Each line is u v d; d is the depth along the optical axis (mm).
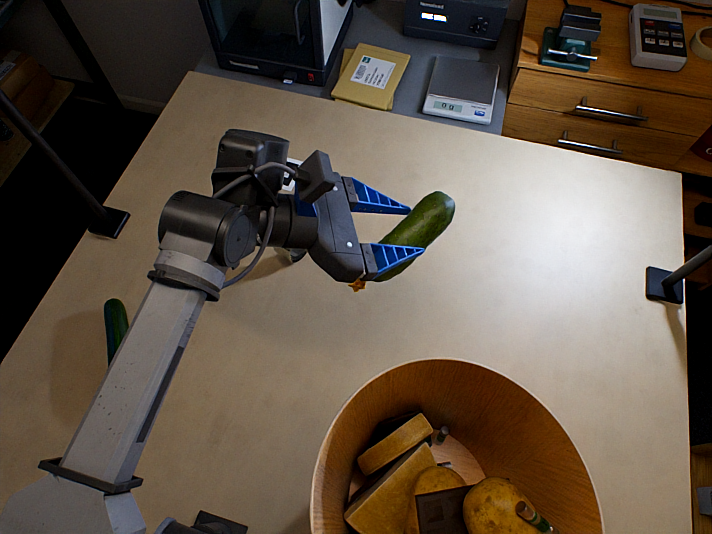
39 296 1786
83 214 1954
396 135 1032
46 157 743
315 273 880
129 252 906
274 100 1085
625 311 838
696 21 1163
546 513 522
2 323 1738
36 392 786
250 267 454
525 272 876
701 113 1109
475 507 486
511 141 1020
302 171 422
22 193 2007
